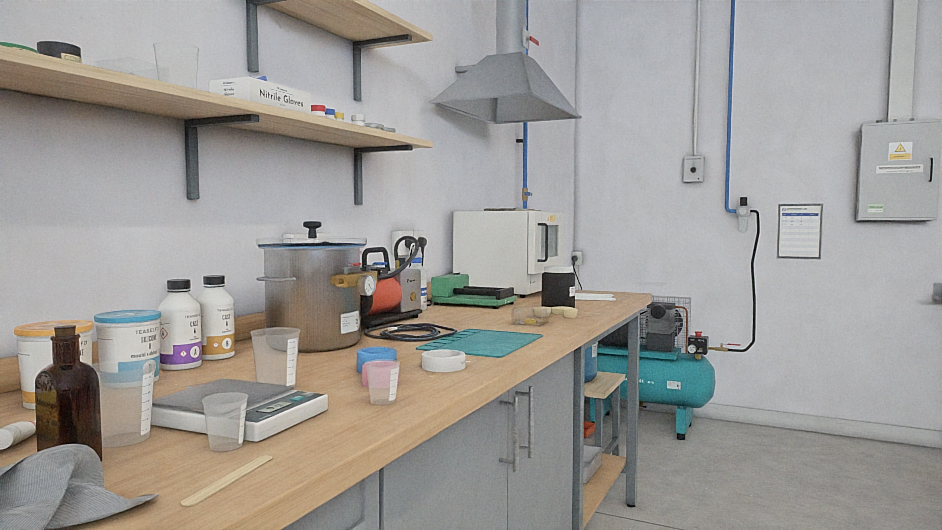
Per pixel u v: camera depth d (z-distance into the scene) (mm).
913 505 2780
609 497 2839
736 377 3895
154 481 763
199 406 943
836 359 3663
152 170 1432
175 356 1312
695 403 3570
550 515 1787
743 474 3101
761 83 3739
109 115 1339
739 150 3810
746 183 3805
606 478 2546
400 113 2328
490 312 2132
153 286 1443
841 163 3593
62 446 677
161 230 1457
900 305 3517
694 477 3062
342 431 939
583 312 2135
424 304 2179
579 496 1971
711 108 3862
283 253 1472
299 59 1845
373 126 1935
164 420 950
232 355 1441
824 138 3621
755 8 3729
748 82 3768
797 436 3646
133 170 1391
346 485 831
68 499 661
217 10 1579
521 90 2291
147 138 1418
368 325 1786
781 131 3710
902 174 3362
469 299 2246
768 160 3748
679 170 3962
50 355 1044
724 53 3813
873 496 2866
